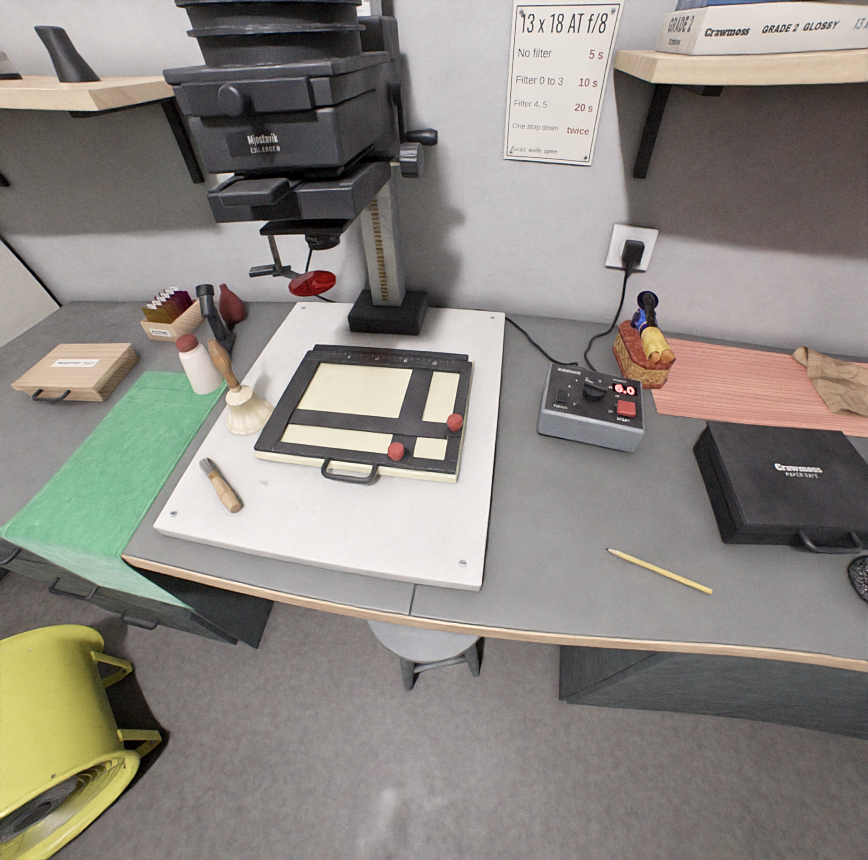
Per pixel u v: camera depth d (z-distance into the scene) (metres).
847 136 0.531
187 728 1.075
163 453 0.634
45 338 0.888
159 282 0.933
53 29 0.483
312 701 1.136
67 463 0.620
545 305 0.851
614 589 0.482
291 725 1.090
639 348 0.702
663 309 0.804
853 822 0.920
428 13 0.504
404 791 0.983
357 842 0.913
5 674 0.858
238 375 0.762
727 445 0.542
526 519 0.552
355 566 0.486
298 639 1.262
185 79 0.288
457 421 0.568
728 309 0.771
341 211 0.359
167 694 1.133
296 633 1.275
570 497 0.573
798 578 0.473
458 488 0.558
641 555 0.509
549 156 0.622
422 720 1.104
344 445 0.589
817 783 0.965
